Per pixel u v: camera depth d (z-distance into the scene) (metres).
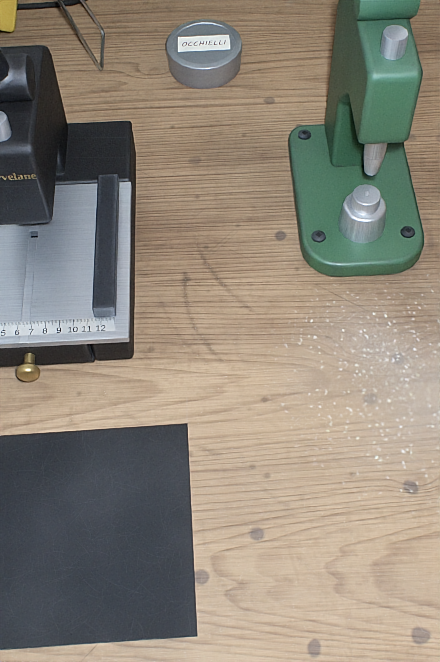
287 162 0.761
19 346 0.614
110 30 0.866
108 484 0.597
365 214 0.669
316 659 0.532
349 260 0.677
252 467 0.603
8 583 0.561
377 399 0.630
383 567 0.562
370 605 0.549
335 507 0.585
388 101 0.560
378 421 0.620
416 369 0.643
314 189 0.719
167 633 0.541
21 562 0.568
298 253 0.705
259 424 0.621
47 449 0.613
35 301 0.630
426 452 0.606
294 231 0.718
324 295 0.681
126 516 0.584
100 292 0.618
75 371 0.649
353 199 0.666
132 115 0.798
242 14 0.874
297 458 0.606
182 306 0.679
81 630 0.543
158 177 0.755
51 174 0.633
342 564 0.564
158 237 0.718
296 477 0.598
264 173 0.754
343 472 0.599
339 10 0.642
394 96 0.556
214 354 0.654
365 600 0.551
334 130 0.701
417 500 0.586
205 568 0.565
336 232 0.693
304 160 0.737
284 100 0.804
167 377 0.644
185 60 0.799
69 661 0.535
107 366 0.651
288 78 0.820
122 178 0.692
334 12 0.872
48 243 0.660
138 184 0.751
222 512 0.585
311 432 0.616
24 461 0.608
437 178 0.746
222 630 0.543
